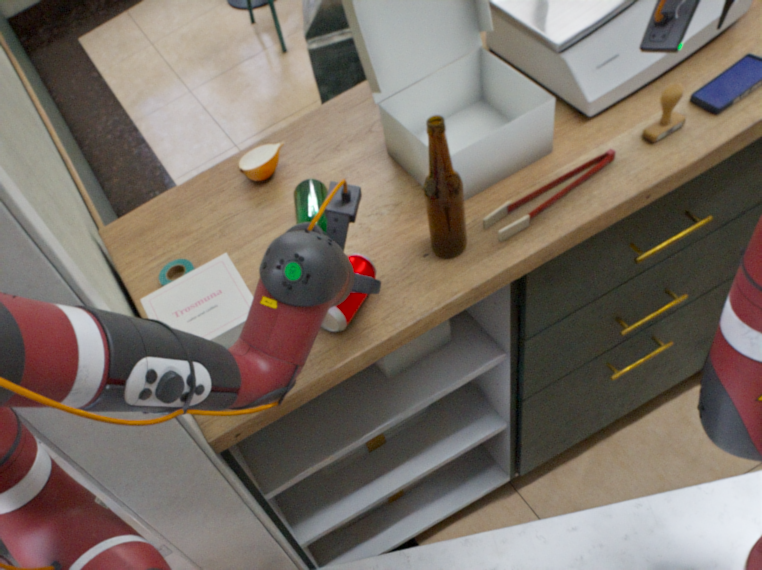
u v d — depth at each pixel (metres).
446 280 1.066
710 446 1.800
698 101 1.100
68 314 0.531
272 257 0.714
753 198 1.259
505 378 1.408
